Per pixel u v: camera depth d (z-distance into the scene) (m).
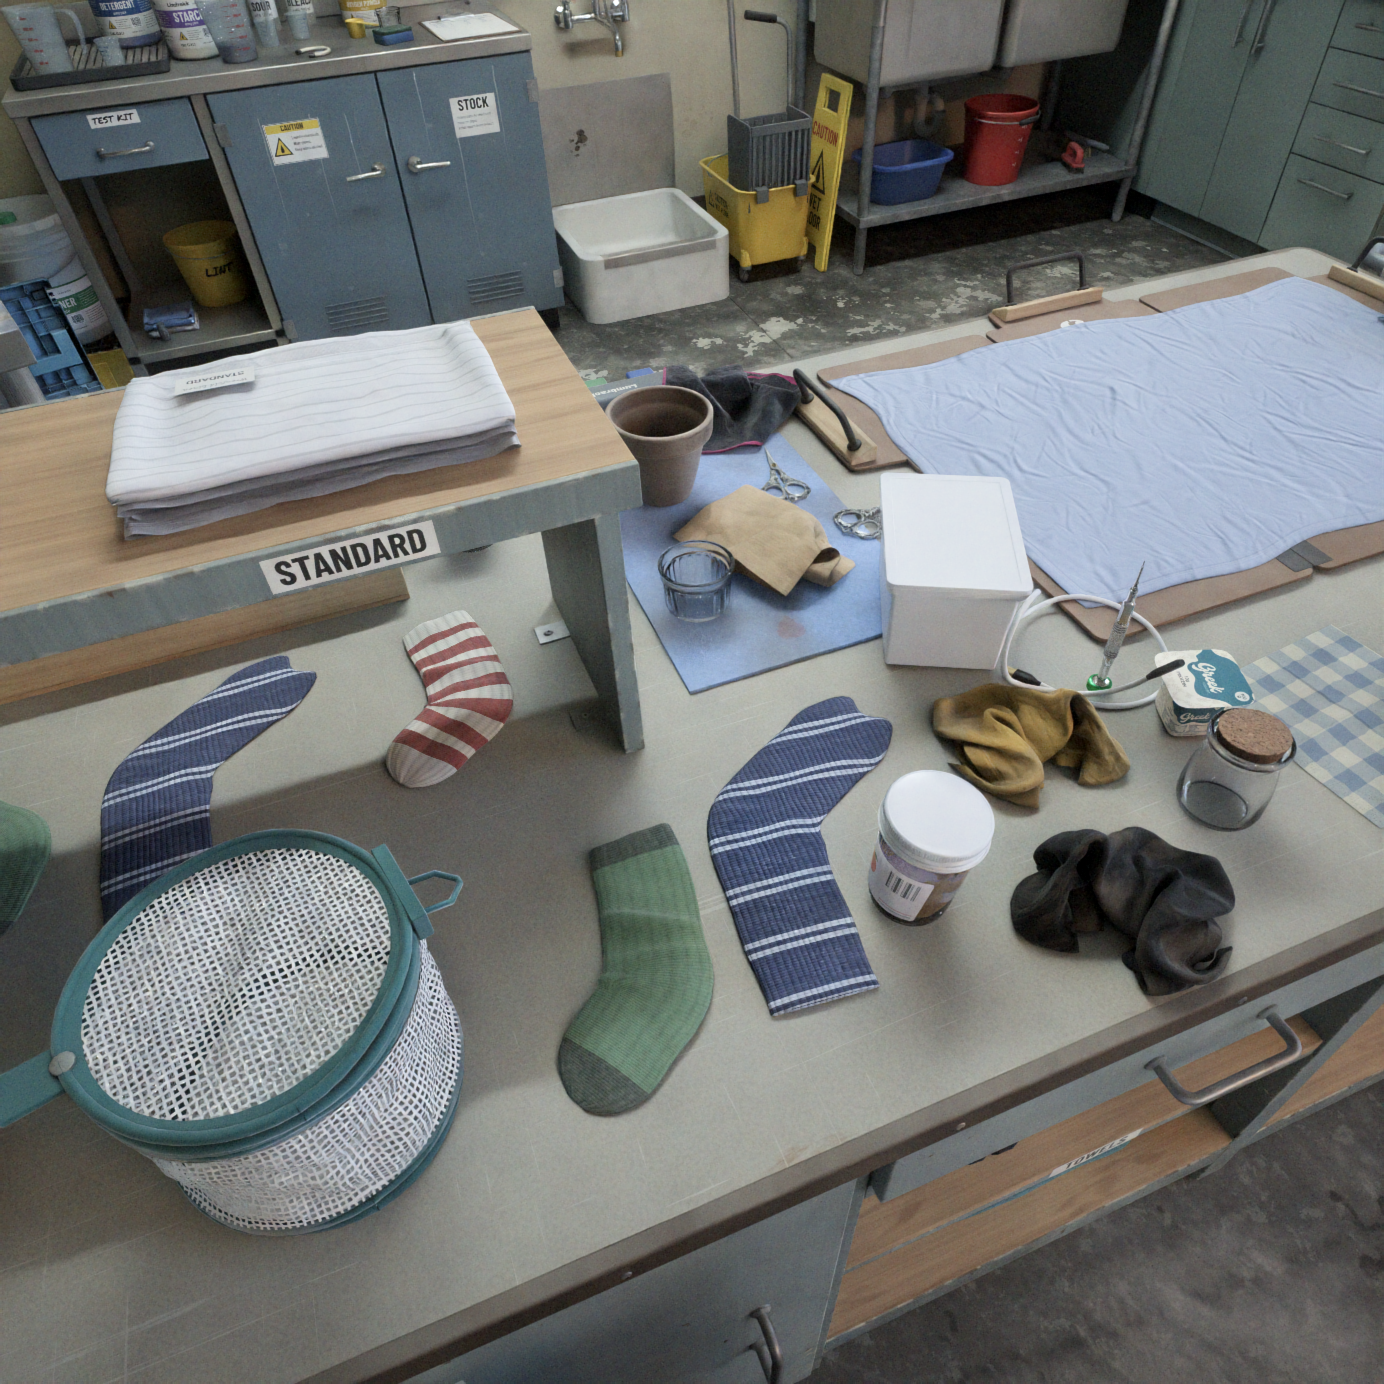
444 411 0.605
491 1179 0.571
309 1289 0.534
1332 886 0.688
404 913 0.530
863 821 0.746
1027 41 3.260
